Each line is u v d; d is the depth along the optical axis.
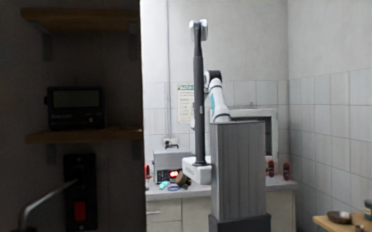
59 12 0.603
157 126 2.654
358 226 1.573
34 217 0.737
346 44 2.053
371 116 1.849
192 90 2.690
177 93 2.674
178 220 2.116
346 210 2.093
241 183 1.547
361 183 1.947
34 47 0.729
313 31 2.422
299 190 2.689
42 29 0.684
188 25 2.679
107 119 0.757
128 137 0.627
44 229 0.741
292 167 2.797
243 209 1.552
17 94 0.726
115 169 0.762
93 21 0.643
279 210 2.214
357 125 1.968
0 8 0.717
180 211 2.109
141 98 0.768
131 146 0.767
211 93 1.838
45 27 0.681
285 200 2.219
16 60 0.724
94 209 0.735
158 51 2.646
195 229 2.127
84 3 0.744
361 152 1.940
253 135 1.561
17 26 0.723
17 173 0.730
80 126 0.683
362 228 1.562
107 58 0.754
